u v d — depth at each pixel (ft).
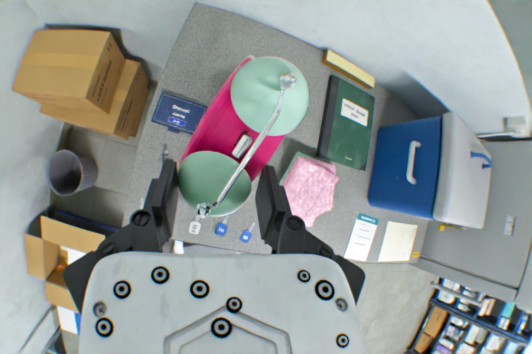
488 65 1.075
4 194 1.722
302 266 0.255
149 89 3.911
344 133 1.926
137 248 0.269
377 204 2.003
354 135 1.967
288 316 0.205
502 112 1.472
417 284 7.272
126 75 2.499
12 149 1.796
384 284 6.446
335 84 1.873
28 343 1.774
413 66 1.648
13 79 1.423
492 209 1.812
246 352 0.171
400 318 7.133
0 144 1.506
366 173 2.119
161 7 1.613
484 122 1.856
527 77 0.827
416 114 2.396
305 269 0.253
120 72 2.420
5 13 0.729
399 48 1.502
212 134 0.425
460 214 1.381
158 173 1.502
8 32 0.955
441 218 1.309
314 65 1.863
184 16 1.757
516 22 0.519
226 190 0.307
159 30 2.027
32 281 2.414
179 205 1.565
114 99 2.475
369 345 6.623
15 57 1.295
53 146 2.946
